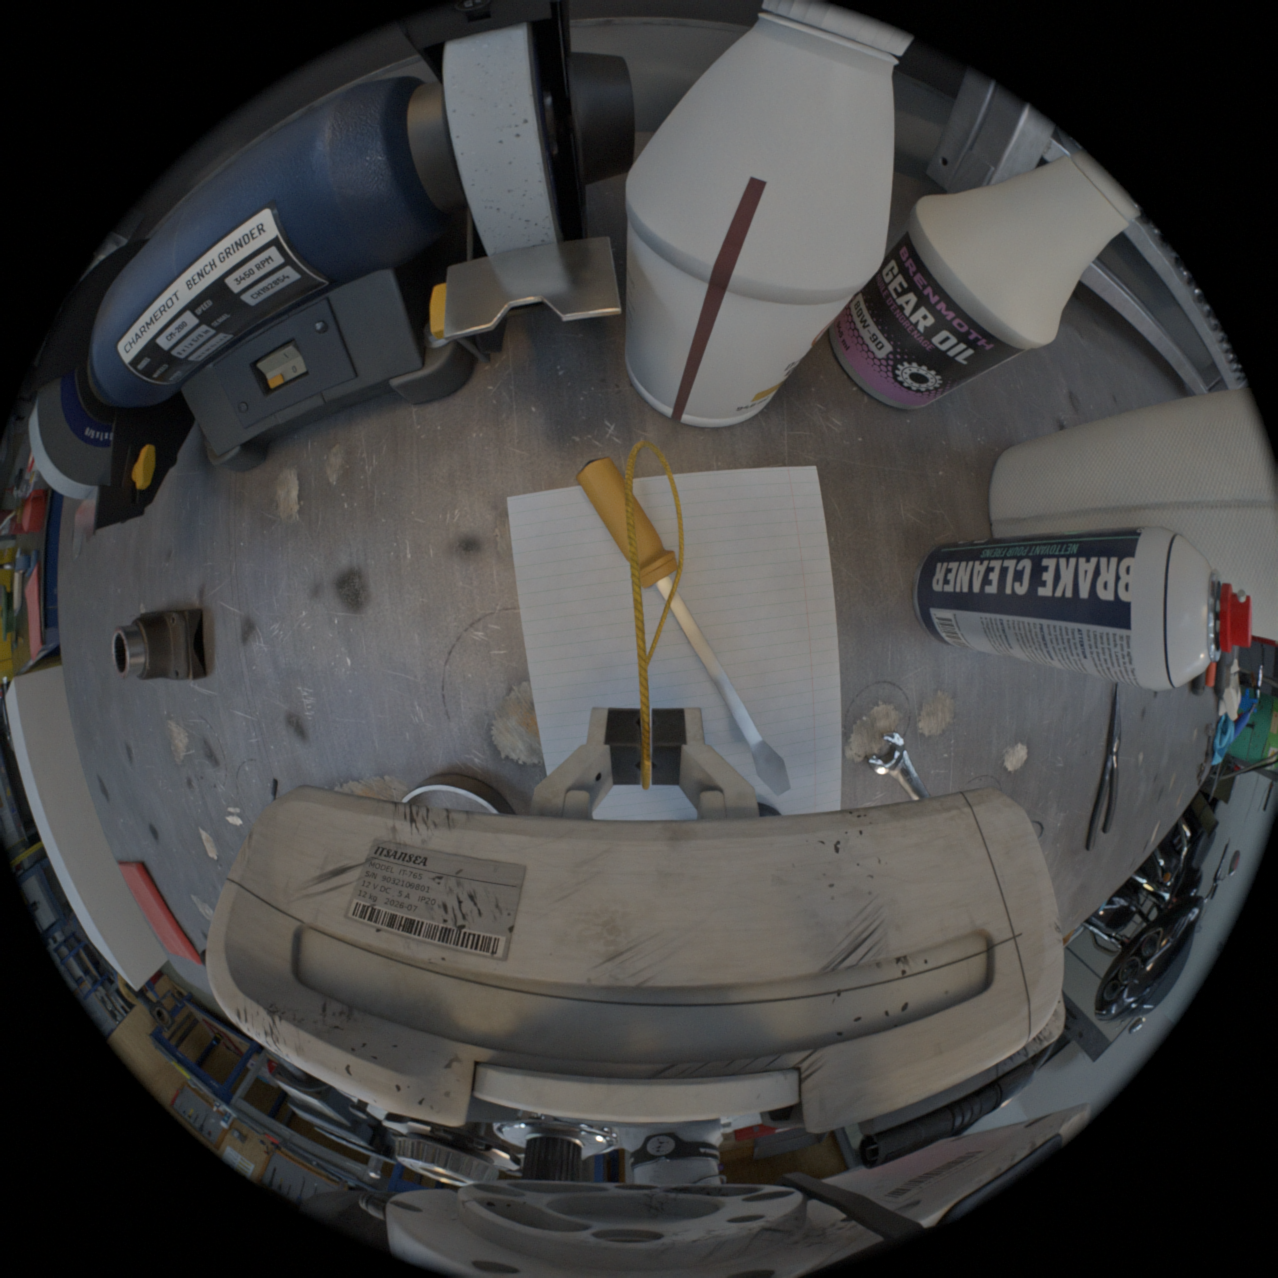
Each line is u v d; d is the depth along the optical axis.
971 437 0.253
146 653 0.201
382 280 0.156
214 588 0.251
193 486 0.241
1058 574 0.137
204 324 0.103
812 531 0.258
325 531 0.251
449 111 0.051
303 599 0.255
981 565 0.196
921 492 0.257
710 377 0.182
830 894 0.077
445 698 0.263
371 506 0.250
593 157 0.110
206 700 0.260
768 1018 0.059
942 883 0.074
